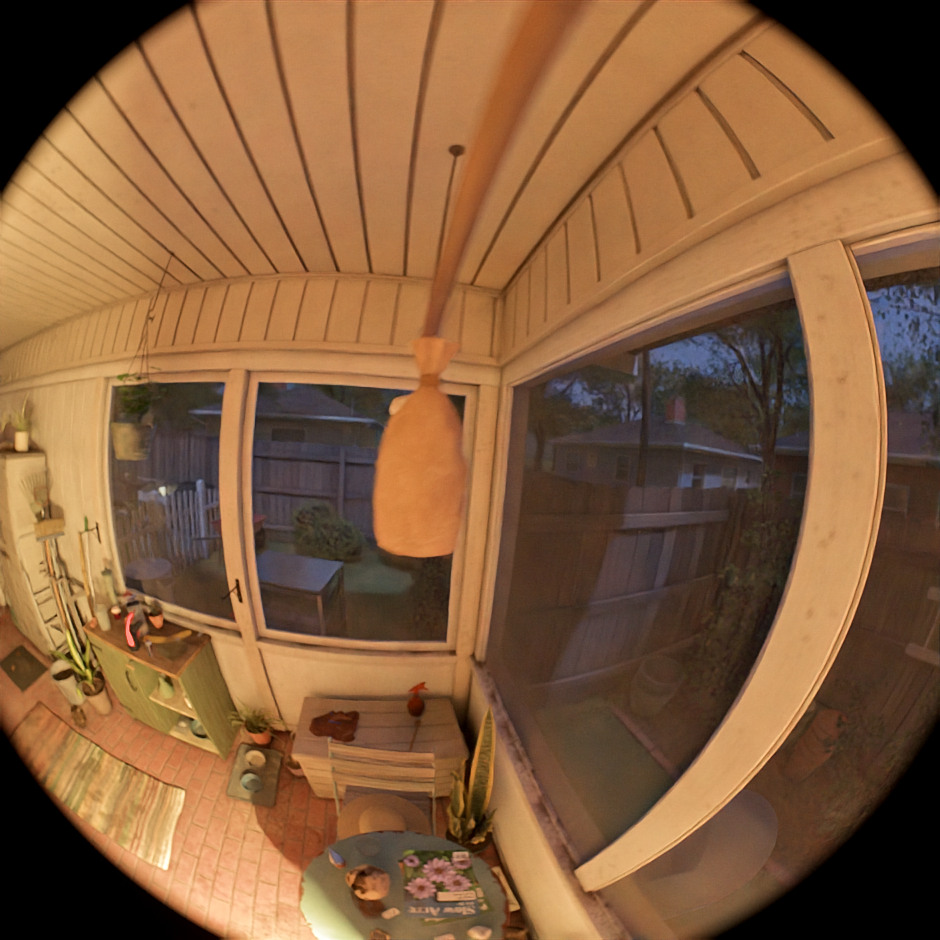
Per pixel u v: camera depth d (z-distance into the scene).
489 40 0.167
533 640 0.915
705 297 0.351
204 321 1.007
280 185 0.534
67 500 0.813
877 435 0.108
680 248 0.351
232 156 0.355
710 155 0.208
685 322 0.464
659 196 0.351
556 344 0.852
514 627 1.086
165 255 0.654
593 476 0.713
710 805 0.140
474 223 0.176
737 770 0.145
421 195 0.672
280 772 0.901
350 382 1.288
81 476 0.863
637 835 0.206
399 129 0.413
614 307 0.574
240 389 1.126
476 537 1.405
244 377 1.130
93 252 0.364
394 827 0.530
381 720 1.158
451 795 0.751
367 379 1.304
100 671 0.685
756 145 0.123
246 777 0.742
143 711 0.646
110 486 0.998
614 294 0.569
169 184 0.331
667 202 0.338
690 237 0.315
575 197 0.626
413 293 1.224
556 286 0.794
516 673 1.001
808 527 0.190
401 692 1.406
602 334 0.626
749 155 0.145
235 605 1.164
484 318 1.299
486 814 0.865
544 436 1.000
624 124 0.321
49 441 0.721
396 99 0.319
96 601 0.885
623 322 0.548
